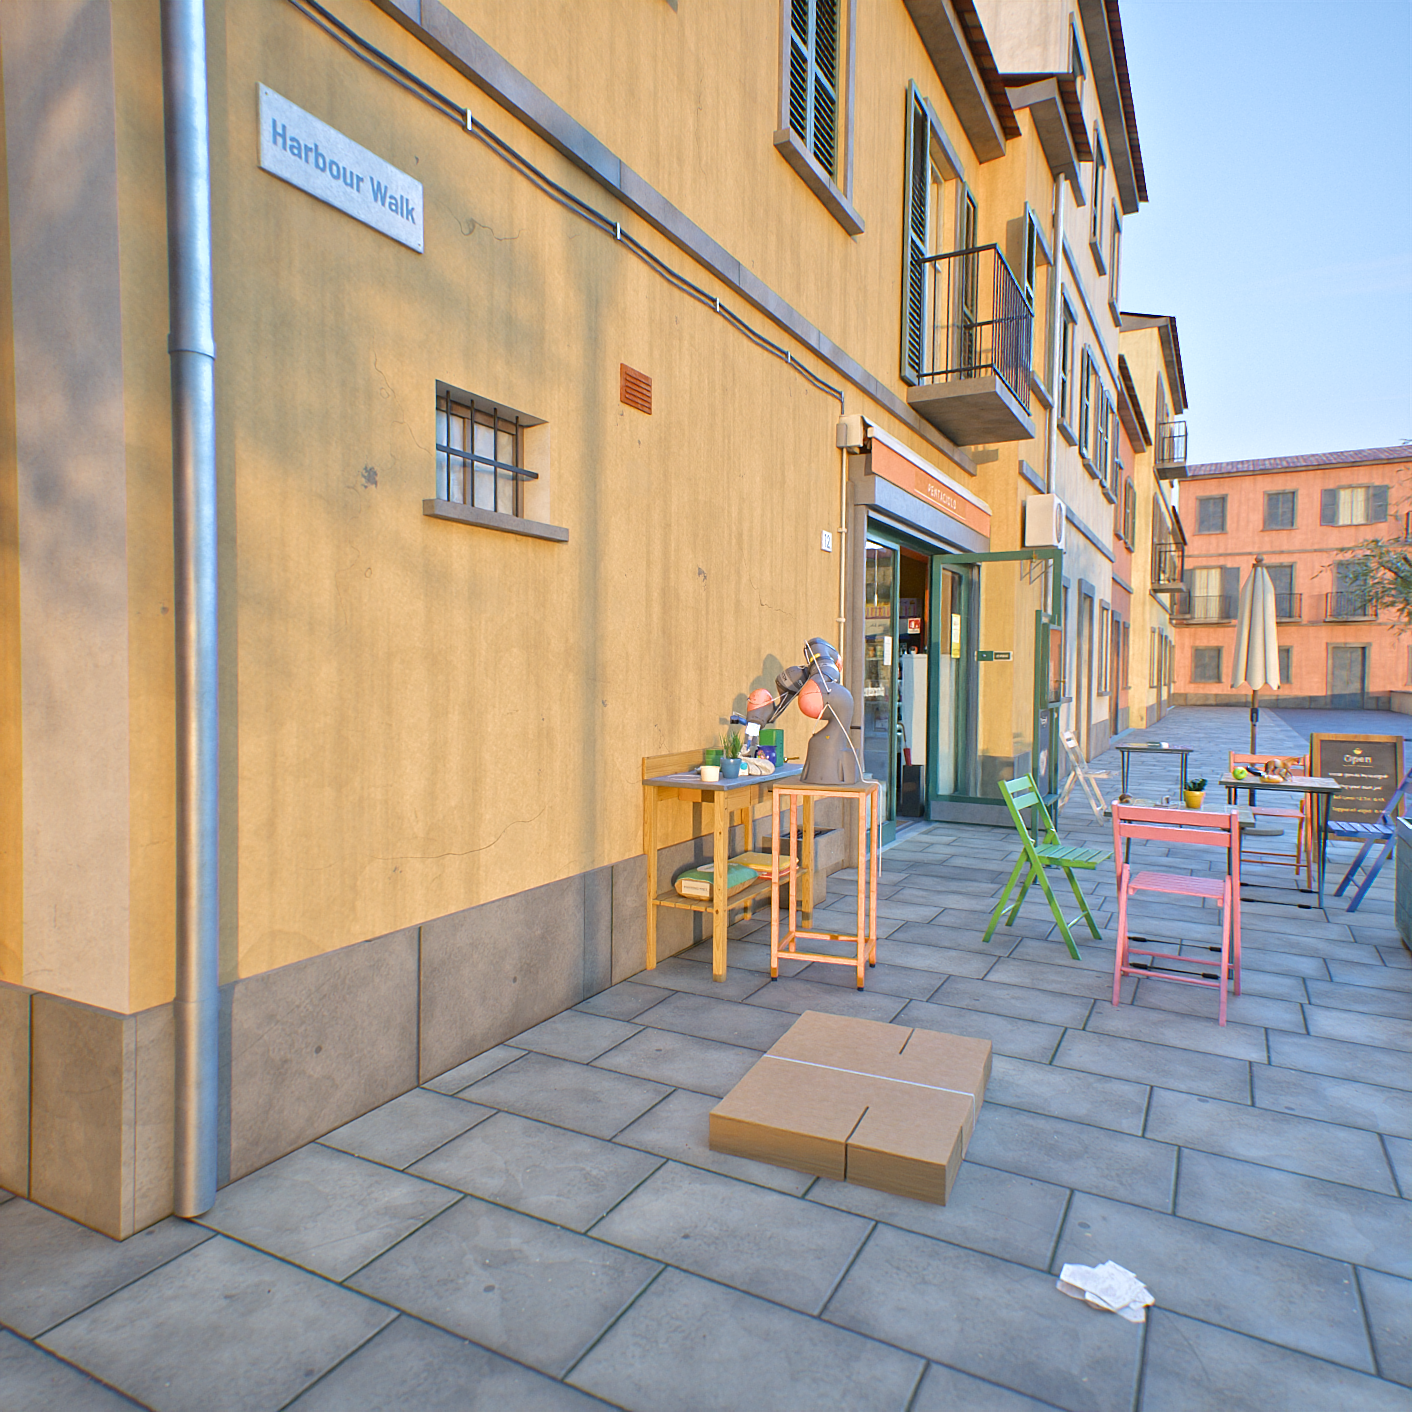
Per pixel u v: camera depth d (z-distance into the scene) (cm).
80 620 237.7
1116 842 405.6
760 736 489.6
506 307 344.3
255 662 258.6
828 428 621.4
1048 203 1048.6
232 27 250.9
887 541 734.6
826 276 611.8
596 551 396.0
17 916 253.5
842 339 639.5
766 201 531.6
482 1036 337.1
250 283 255.7
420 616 310.5
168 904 239.4
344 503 283.2
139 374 230.6
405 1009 305.0
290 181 264.4
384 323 295.4
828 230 612.8
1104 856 468.3
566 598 378.7
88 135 230.4
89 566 235.4
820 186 582.4
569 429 378.2
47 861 246.6
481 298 332.9
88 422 234.0
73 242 234.6
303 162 267.9
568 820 383.1
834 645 640.2
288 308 265.8
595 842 400.0
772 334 542.6
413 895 310.7
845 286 641.9
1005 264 767.0
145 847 234.0
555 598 372.5
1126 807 397.4
